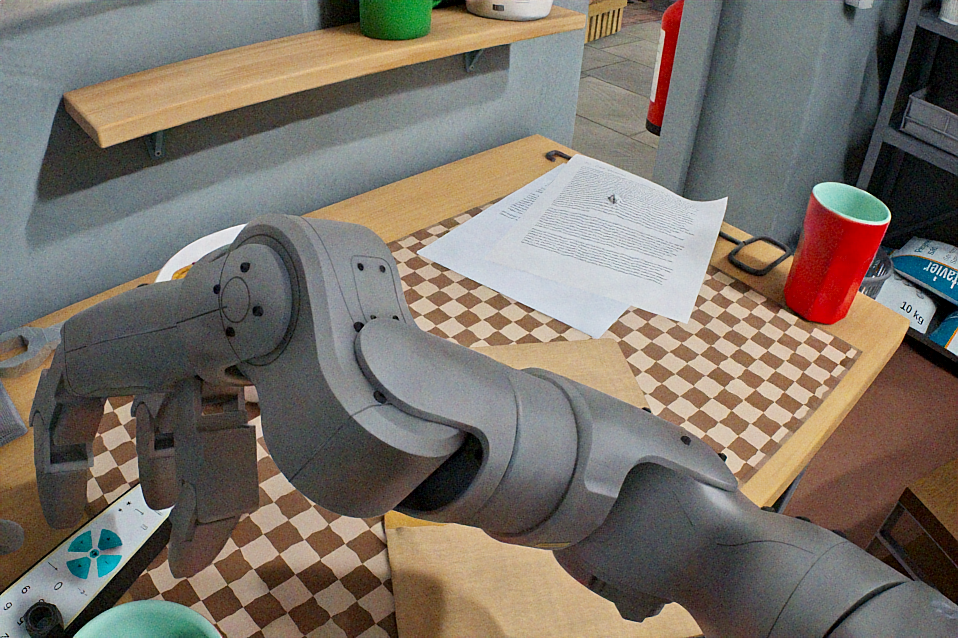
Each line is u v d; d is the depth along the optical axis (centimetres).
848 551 20.9
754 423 54.8
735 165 194.4
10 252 58.5
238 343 22.5
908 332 202.9
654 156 309.1
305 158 76.8
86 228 62.9
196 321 23.5
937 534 99.0
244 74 57.8
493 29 71.2
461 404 21.3
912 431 176.2
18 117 53.5
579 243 75.3
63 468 30.6
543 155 93.5
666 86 211.3
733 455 52.1
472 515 23.1
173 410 33.6
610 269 71.6
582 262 72.4
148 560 41.8
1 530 28.4
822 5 156.4
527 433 22.9
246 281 22.0
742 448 52.7
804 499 158.0
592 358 60.0
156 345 25.4
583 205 80.8
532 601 41.5
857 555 20.7
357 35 67.7
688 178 208.5
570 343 61.4
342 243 23.0
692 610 25.3
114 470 48.3
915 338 201.6
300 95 72.4
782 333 64.4
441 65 83.3
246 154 71.4
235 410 28.7
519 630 39.9
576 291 68.3
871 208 63.1
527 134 100.3
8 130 53.4
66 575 38.8
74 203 60.9
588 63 414.4
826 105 179.7
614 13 455.3
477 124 92.5
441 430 20.9
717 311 66.8
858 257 60.5
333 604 41.2
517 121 97.5
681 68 190.7
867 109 208.6
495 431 22.0
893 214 230.9
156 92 54.4
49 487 30.2
